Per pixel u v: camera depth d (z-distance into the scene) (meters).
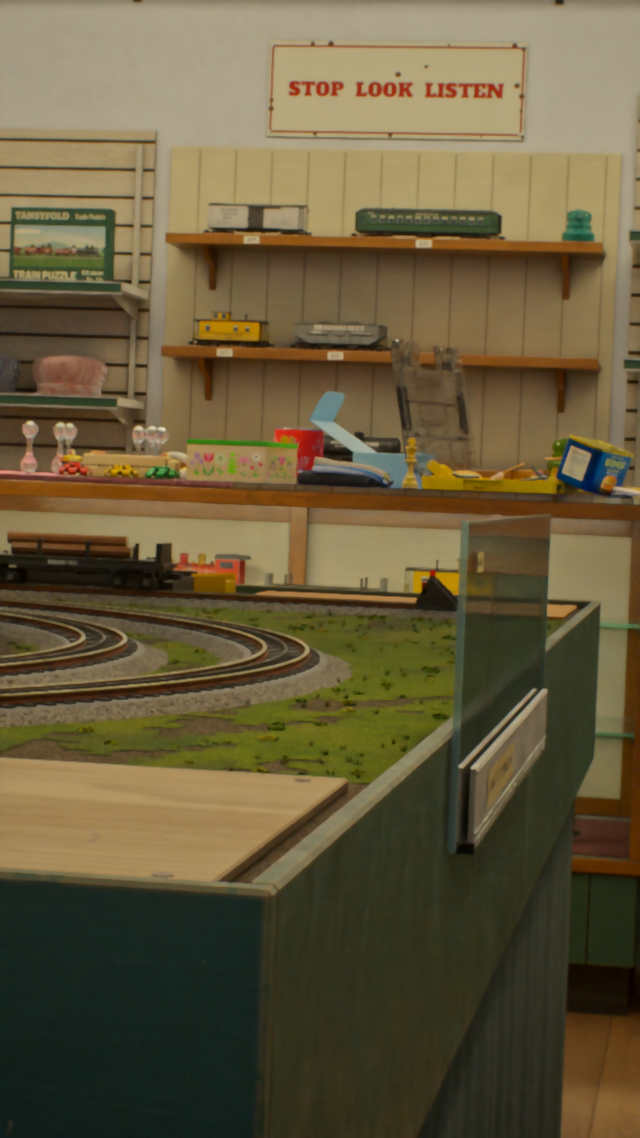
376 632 2.481
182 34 6.488
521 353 6.351
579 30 6.315
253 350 6.306
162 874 0.872
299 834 1.030
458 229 6.253
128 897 0.824
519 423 6.357
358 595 3.212
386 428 6.416
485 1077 1.949
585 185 6.312
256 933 0.817
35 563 2.885
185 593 2.868
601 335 6.316
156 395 6.528
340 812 1.017
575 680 2.648
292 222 6.326
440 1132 1.642
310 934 0.900
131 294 6.354
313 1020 0.917
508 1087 2.237
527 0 6.335
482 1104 1.945
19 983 0.831
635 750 4.295
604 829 4.667
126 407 6.411
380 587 4.742
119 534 4.962
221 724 1.483
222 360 6.474
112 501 4.956
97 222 6.385
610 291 6.309
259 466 4.491
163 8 6.495
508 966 2.153
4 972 0.832
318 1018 0.929
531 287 6.342
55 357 6.315
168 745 1.350
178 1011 0.822
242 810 1.055
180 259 6.495
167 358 6.508
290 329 6.451
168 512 4.937
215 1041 0.820
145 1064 0.824
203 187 6.479
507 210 6.347
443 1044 1.406
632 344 6.301
